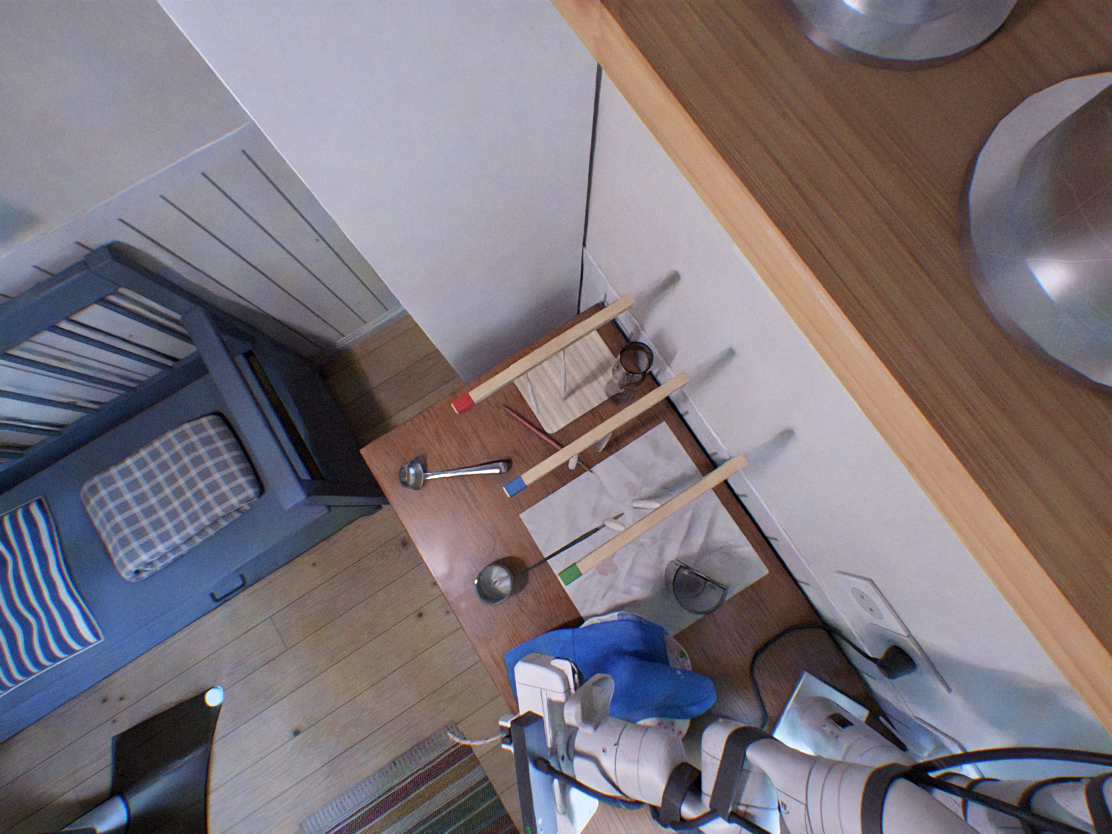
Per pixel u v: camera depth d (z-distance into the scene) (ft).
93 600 4.223
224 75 1.090
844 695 2.807
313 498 3.910
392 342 6.221
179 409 4.486
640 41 0.510
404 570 5.771
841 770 1.282
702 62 0.505
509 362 3.174
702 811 1.488
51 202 2.903
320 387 5.559
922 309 0.461
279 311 4.896
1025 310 0.445
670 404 3.237
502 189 2.004
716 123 0.494
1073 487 0.433
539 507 3.022
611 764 1.686
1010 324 0.449
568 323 3.213
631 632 2.811
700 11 0.515
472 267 2.404
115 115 2.709
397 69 1.305
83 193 2.959
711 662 2.872
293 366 5.142
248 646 5.653
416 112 1.454
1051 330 0.441
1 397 3.906
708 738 1.586
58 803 5.409
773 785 1.489
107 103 2.642
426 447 3.091
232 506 4.099
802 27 0.507
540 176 2.073
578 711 1.727
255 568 4.852
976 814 1.421
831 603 2.641
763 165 0.486
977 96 0.496
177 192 3.276
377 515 5.877
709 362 2.338
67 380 4.135
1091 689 0.442
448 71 1.396
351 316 5.682
